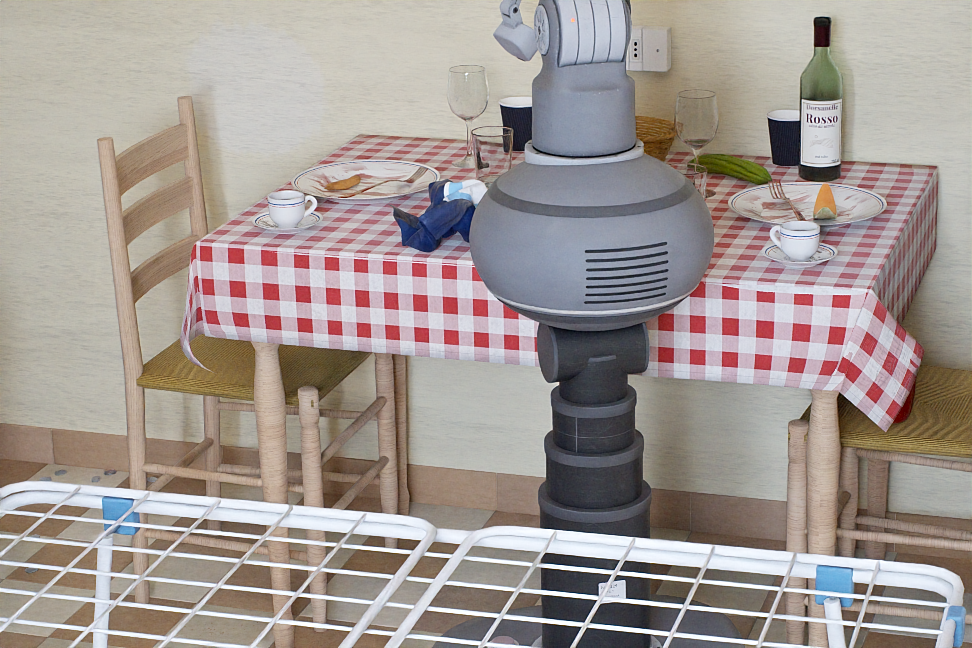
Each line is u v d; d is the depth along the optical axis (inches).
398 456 177.19
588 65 122.20
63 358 188.90
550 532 89.35
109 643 160.10
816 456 140.97
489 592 166.51
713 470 174.04
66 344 188.38
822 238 144.54
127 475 189.45
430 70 170.94
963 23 157.71
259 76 175.41
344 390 181.70
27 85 181.91
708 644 135.04
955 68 158.85
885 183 156.53
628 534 128.82
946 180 161.52
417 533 91.08
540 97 123.11
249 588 86.19
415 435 181.00
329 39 172.67
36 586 169.30
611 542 88.68
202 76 176.90
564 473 128.16
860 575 86.28
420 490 182.14
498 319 142.23
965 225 162.11
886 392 135.56
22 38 180.72
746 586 85.41
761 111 164.10
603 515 127.79
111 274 184.96
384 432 170.61
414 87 171.77
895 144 161.84
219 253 146.85
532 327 141.68
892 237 144.35
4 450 193.33
